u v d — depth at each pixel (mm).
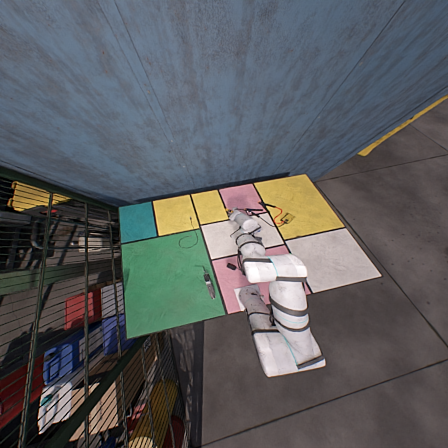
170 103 476
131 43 326
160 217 931
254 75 451
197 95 471
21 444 401
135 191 1003
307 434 1074
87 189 848
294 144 880
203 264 809
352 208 1845
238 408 1132
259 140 767
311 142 902
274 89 510
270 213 936
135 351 836
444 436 1064
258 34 361
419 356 1249
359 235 1698
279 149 897
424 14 398
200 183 1112
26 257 1628
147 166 767
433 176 2042
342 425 1091
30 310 1417
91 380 836
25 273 553
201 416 1116
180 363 1245
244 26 342
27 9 259
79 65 343
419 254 1602
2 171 559
